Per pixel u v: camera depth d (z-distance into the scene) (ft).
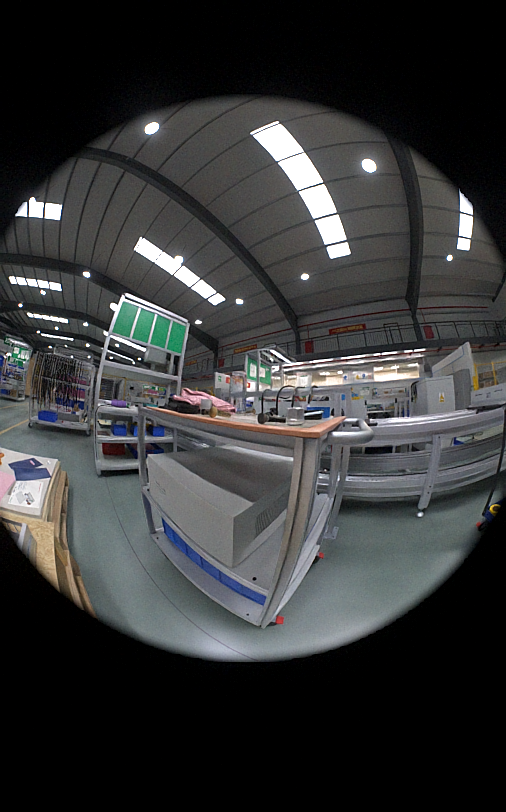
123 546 1.158
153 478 1.424
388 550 0.902
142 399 16.726
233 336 49.412
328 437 0.726
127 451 5.230
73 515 1.083
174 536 1.428
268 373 12.702
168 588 0.667
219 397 25.420
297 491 0.540
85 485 2.305
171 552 1.201
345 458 2.428
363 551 1.200
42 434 3.254
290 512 0.527
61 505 0.913
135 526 1.841
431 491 1.300
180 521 1.021
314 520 1.217
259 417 0.786
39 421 3.467
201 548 0.813
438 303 14.523
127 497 2.761
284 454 0.615
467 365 5.425
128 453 5.046
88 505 1.676
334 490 1.658
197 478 1.215
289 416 0.717
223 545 0.701
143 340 5.034
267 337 41.328
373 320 25.221
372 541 1.350
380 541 1.240
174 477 1.150
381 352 19.137
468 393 5.062
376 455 4.347
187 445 6.922
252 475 1.392
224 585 0.777
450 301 11.984
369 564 0.824
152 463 1.460
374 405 20.351
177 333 6.256
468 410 1.804
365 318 26.379
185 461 1.607
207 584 0.757
